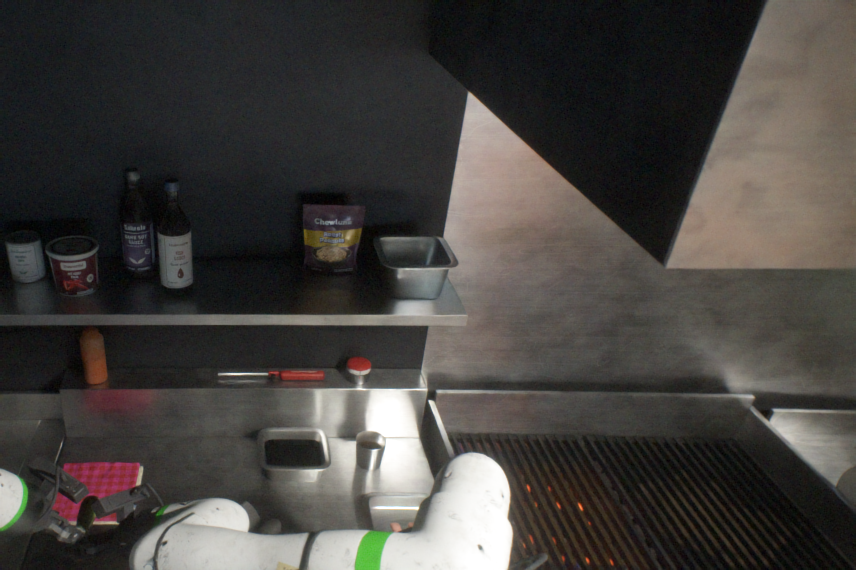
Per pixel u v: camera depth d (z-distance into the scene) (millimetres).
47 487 1350
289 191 1743
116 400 1951
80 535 1409
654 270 1851
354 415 1978
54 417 2082
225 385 1943
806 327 1938
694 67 664
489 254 1828
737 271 1853
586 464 2097
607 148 809
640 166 745
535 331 1949
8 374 2030
